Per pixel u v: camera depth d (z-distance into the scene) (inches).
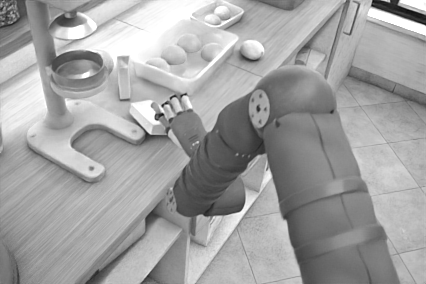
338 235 16.83
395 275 16.87
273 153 19.09
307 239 17.47
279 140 18.91
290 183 18.27
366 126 102.58
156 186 38.24
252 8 63.10
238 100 23.07
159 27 57.10
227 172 25.88
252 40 52.59
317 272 17.05
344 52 92.68
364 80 115.34
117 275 48.20
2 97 44.74
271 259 75.11
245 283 71.48
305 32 59.54
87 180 37.63
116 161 39.88
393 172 92.58
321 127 18.48
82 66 35.53
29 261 32.04
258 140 22.13
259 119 19.95
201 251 70.13
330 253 16.73
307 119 18.58
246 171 56.61
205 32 57.18
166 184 38.53
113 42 53.69
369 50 110.24
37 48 35.64
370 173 91.77
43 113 43.56
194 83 49.17
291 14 62.89
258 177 77.56
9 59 46.09
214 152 25.33
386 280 16.34
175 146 41.90
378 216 83.77
